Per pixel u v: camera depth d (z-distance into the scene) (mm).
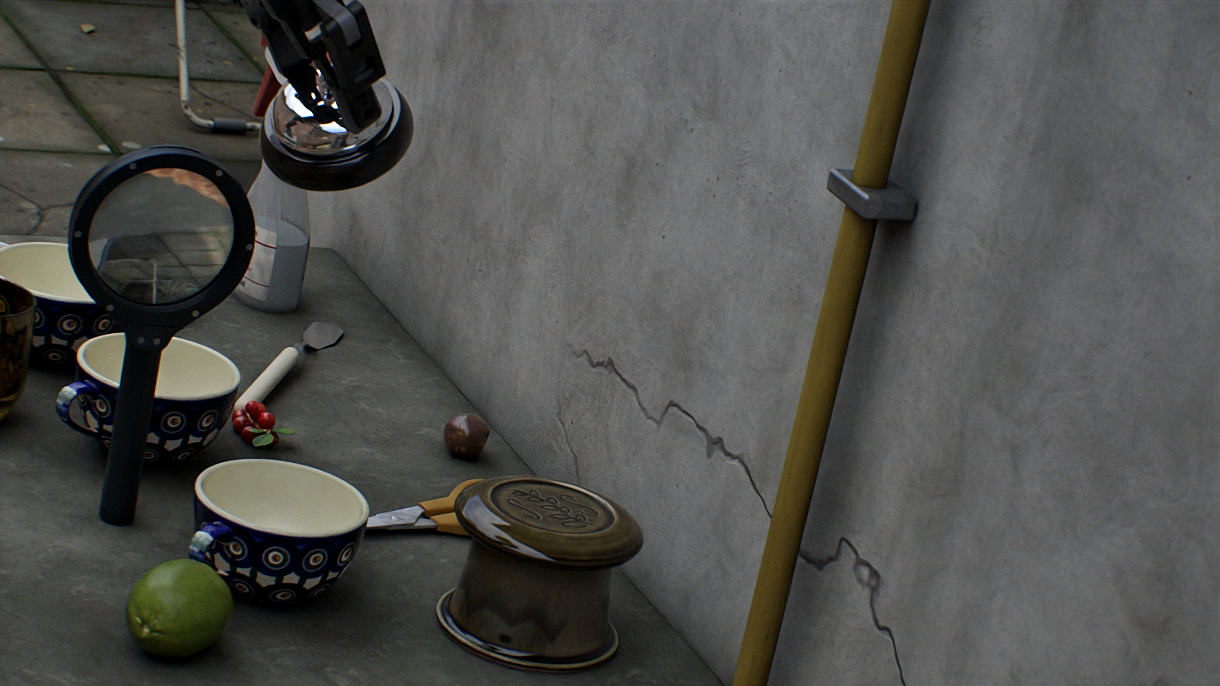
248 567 2130
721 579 2213
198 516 2145
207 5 6430
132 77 5942
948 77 1988
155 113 5788
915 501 2009
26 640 2058
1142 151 1818
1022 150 1919
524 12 2494
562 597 2154
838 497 2086
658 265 2300
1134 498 1817
